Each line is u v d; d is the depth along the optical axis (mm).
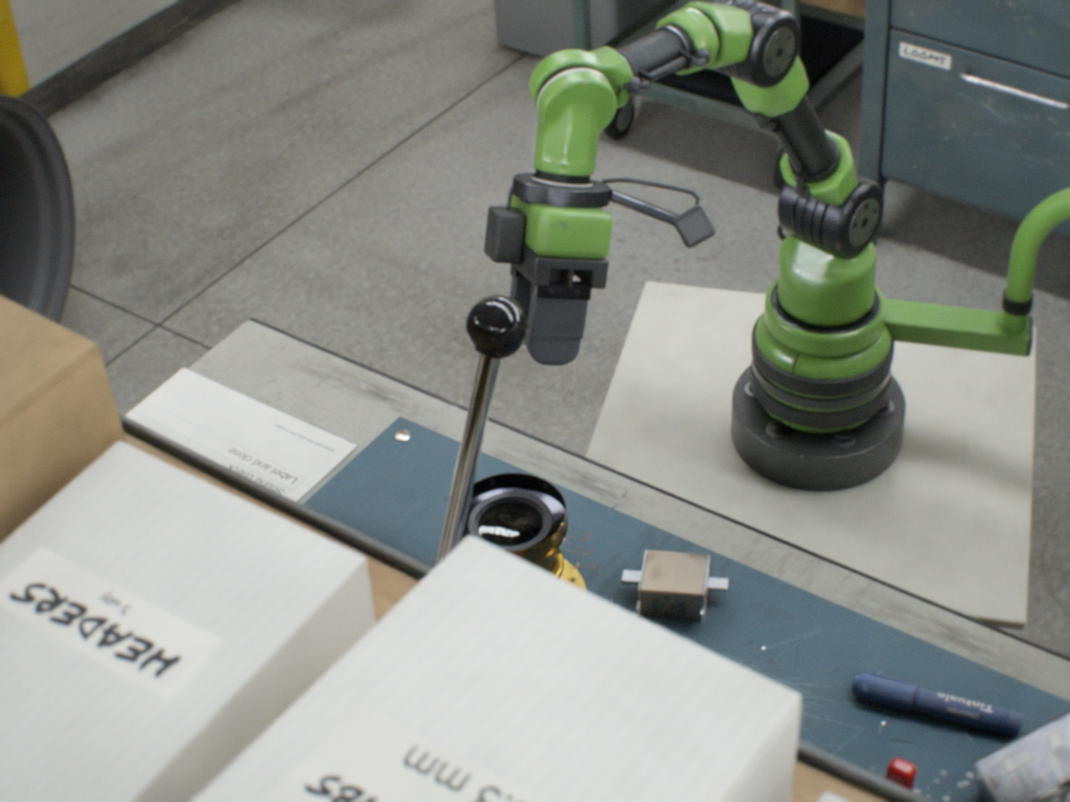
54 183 2978
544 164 1099
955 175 2882
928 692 1108
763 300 1795
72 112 3753
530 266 1096
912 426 1617
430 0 4076
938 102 2811
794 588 1219
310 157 3496
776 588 1220
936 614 1191
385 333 2985
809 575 1232
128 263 3224
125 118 3705
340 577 544
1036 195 2797
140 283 3165
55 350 601
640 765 437
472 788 434
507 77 3722
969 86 2750
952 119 2814
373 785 437
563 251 1084
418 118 3597
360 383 1447
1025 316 1486
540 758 441
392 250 3194
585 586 1235
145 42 3927
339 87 3738
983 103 2753
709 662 465
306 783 438
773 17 1191
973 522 1505
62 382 591
